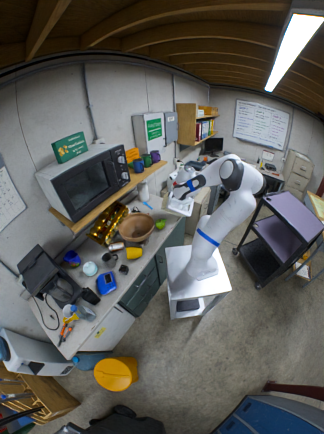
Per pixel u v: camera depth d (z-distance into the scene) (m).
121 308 1.033
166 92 1.327
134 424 0.310
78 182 0.908
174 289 0.831
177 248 1.048
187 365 1.064
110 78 0.741
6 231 0.581
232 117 2.435
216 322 1.377
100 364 0.832
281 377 0.569
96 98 0.764
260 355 0.962
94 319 0.724
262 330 1.185
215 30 0.231
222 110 2.443
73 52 0.351
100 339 0.892
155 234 1.190
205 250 0.584
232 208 0.482
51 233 0.895
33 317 0.828
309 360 0.500
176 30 0.326
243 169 0.419
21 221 0.667
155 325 1.421
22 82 0.250
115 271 0.966
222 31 0.217
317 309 1.056
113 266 0.983
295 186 2.051
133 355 1.173
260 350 1.010
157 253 1.182
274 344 1.001
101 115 0.876
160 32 0.370
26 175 0.613
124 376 0.763
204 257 0.597
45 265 0.618
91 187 0.854
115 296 0.835
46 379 0.609
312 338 0.765
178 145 2.060
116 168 0.783
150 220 1.170
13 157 0.494
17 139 0.467
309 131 1.512
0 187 0.478
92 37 0.261
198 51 0.618
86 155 0.674
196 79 1.709
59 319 0.700
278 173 2.373
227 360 1.032
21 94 0.311
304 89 0.538
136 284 1.036
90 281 0.911
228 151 3.017
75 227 0.672
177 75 1.314
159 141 1.396
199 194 1.977
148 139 1.241
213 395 0.722
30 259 0.628
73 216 0.649
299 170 1.827
